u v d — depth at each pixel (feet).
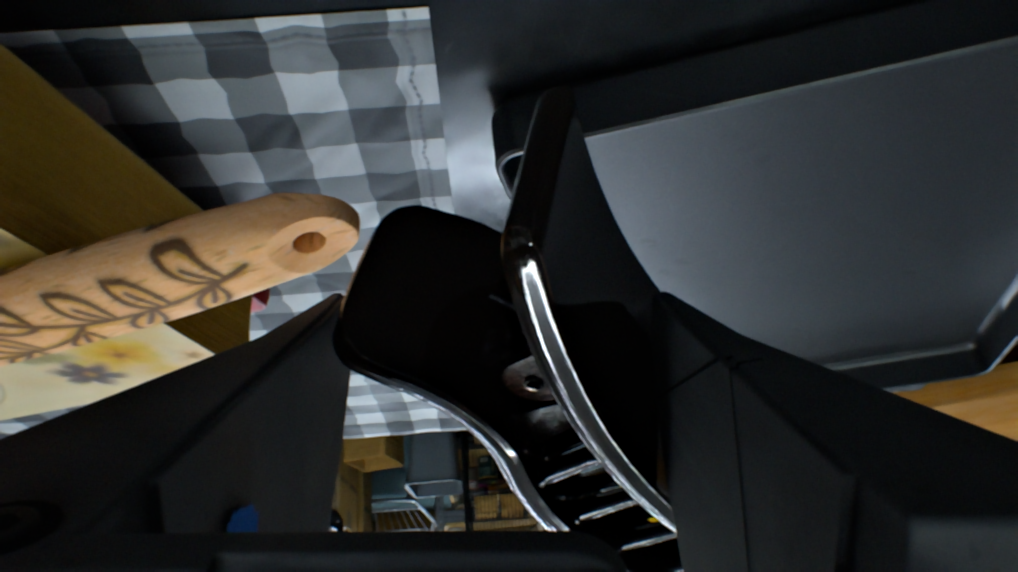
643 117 0.654
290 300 1.028
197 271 0.469
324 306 0.409
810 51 0.639
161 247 0.469
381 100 0.696
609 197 0.852
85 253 0.491
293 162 0.767
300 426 0.350
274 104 0.691
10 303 0.506
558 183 0.341
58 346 0.548
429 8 0.611
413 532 0.190
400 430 1.541
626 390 0.406
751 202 0.884
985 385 2.736
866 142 0.798
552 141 0.345
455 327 0.410
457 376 0.395
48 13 0.588
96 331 0.526
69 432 0.250
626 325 0.426
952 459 0.229
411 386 0.386
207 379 0.299
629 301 0.437
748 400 0.295
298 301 1.032
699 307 1.130
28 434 0.249
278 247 0.460
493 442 0.404
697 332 0.365
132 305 0.496
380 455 11.634
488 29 0.635
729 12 0.639
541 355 0.347
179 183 0.783
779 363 0.316
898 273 1.080
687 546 0.377
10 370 0.699
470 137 0.757
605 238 0.419
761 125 0.760
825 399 0.277
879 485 0.214
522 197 0.318
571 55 0.668
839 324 1.229
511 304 0.431
